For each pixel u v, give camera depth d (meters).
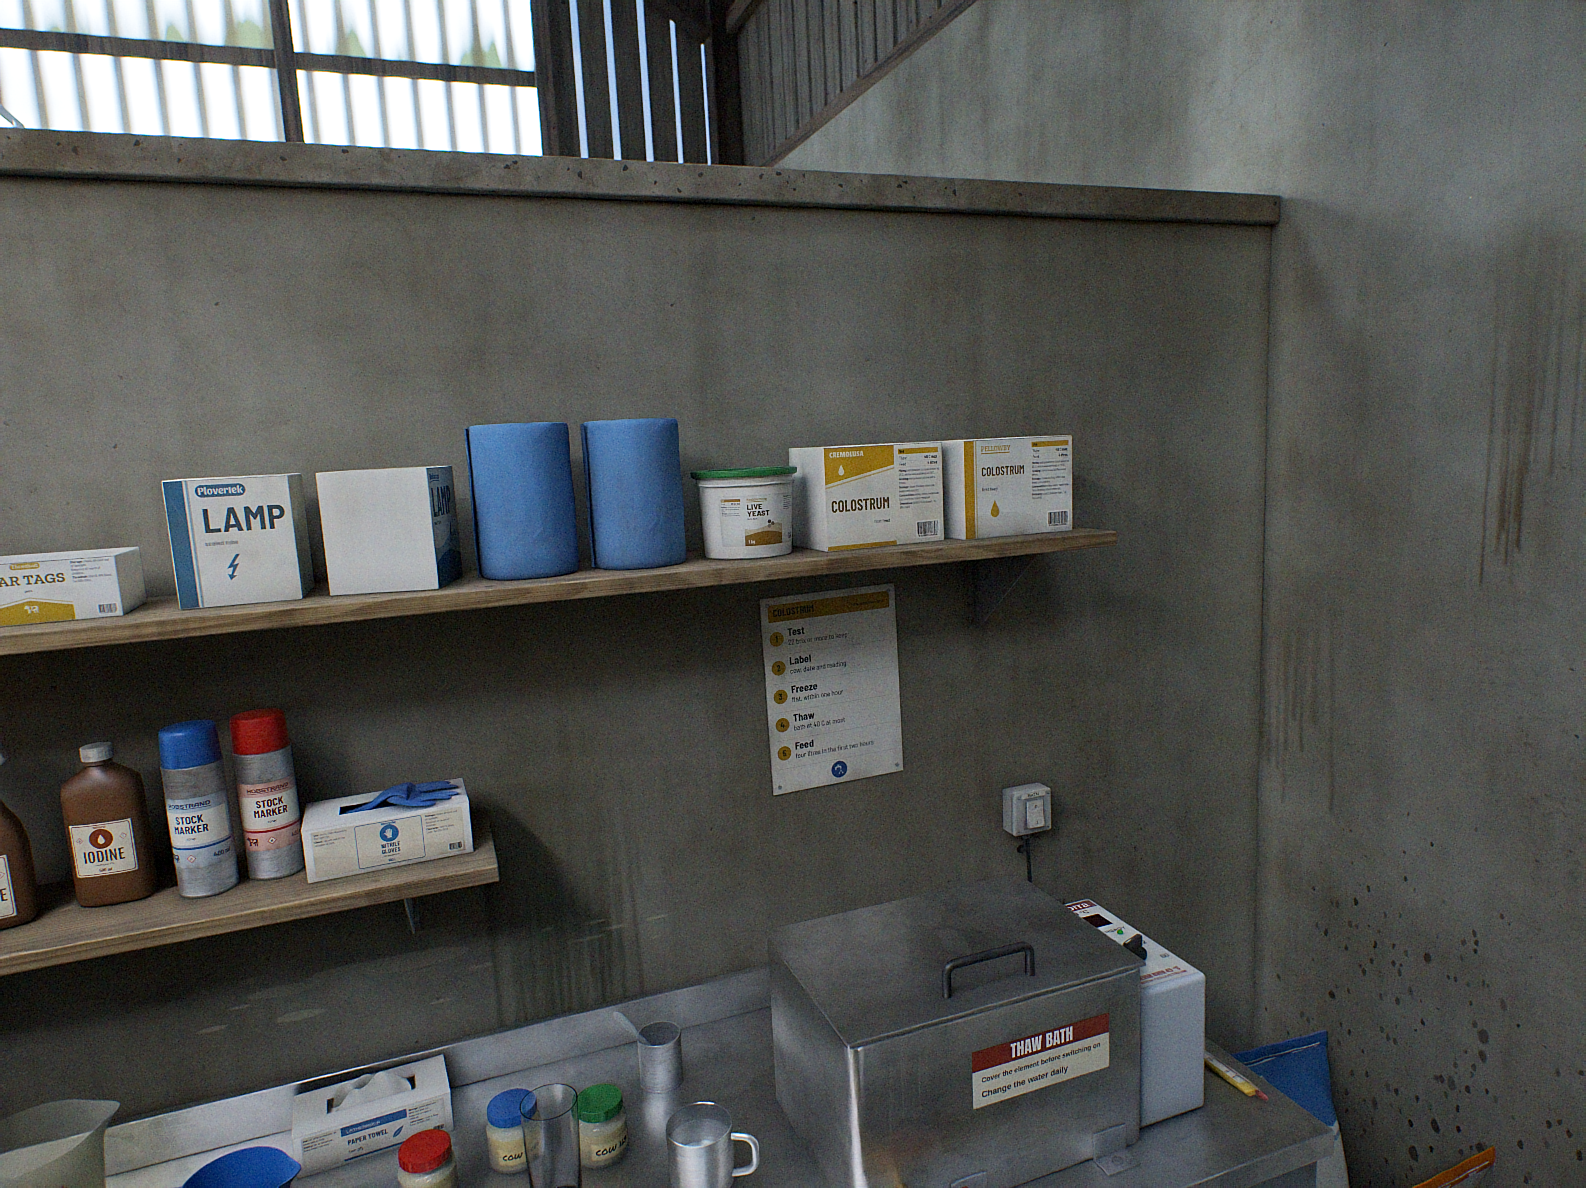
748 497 1.383
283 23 4.305
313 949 1.428
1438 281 1.591
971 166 2.823
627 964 1.602
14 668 1.259
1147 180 2.176
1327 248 1.774
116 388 1.261
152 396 1.276
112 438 1.266
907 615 1.705
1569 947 1.502
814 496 1.466
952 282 1.658
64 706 1.283
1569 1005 1.511
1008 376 1.718
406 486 1.216
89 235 1.231
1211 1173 1.266
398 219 1.351
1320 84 1.755
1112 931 1.483
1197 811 1.995
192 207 1.266
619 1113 1.363
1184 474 1.879
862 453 1.452
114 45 4.145
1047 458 1.558
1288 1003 2.030
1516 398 1.496
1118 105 2.238
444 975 1.500
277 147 1.274
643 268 1.475
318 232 1.319
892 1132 1.179
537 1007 1.558
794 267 1.558
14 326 1.216
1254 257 1.875
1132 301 1.790
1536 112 1.432
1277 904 2.031
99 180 1.228
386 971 1.469
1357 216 1.713
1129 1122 1.312
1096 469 1.807
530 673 1.490
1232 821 2.032
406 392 1.381
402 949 1.473
